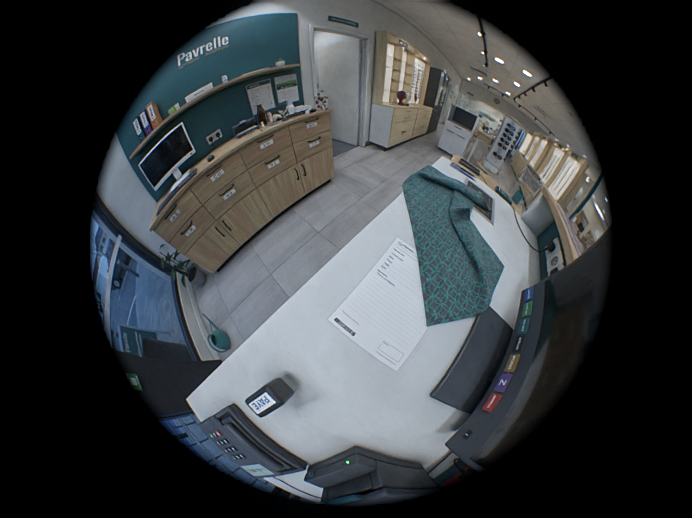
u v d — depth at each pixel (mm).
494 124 3428
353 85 1416
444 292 244
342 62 1105
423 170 450
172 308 857
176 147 386
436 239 304
